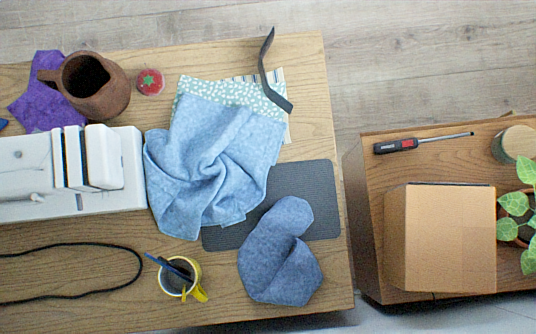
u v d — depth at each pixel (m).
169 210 1.407
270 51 1.461
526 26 2.240
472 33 2.237
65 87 1.297
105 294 1.396
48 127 1.421
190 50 1.462
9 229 1.414
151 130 1.425
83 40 2.239
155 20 2.247
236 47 1.462
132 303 1.393
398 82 2.217
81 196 1.252
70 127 1.147
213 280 1.399
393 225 1.361
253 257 1.395
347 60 2.227
